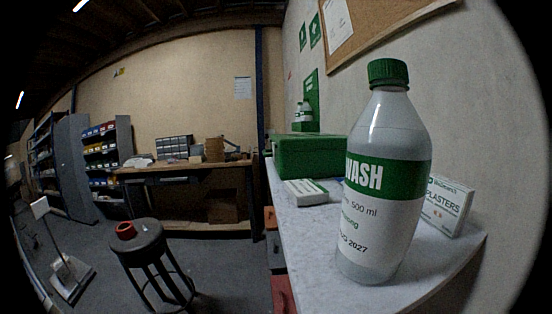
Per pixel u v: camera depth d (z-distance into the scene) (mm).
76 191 1275
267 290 1073
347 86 539
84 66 1191
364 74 425
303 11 832
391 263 102
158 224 708
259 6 1596
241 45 1731
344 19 419
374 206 100
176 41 1583
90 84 1412
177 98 1790
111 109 1636
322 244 181
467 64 111
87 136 1295
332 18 494
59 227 995
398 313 77
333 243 180
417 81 242
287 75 1639
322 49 689
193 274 1172
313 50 808
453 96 165
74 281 426
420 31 180
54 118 1080
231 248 1580
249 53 1771
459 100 155
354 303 97
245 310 881
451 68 149
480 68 88
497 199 91
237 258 1436
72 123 1100
